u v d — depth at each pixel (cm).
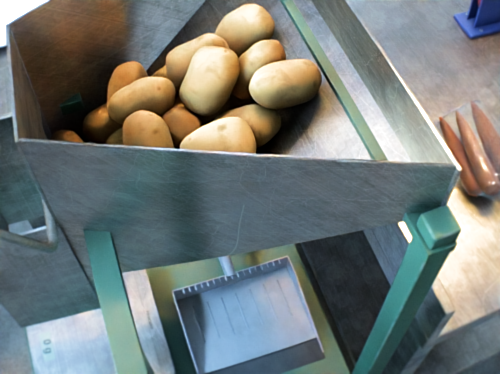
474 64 114.2
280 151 71.5
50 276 75.3
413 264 61.6
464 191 95.9
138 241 69.4
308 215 61.5
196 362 113.9
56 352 111.5
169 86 72.1
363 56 67.8
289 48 77.6
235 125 65.7
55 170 59.9
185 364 114.1
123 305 62.5
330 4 73.1
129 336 60.2
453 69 113.4
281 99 68.5
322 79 72.9
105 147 56.0
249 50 72.8
